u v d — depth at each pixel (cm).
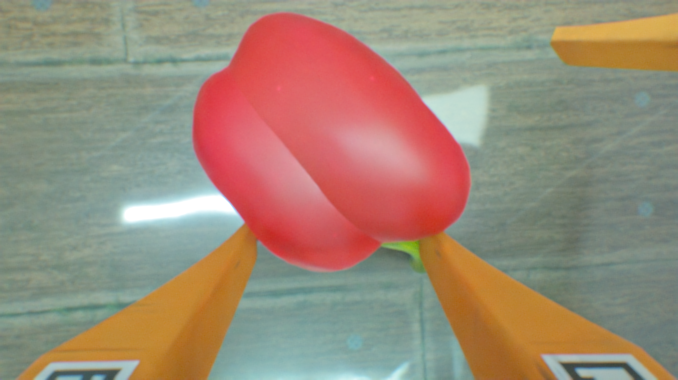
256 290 18.7
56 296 18.1
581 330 8.0
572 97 19.5
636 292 20.1
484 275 10.5
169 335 8.1
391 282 19.2
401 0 18.8
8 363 18.1
